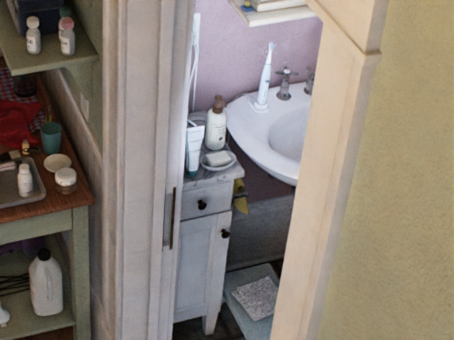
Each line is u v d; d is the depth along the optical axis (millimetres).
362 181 1328
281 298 1652
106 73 2474
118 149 2531
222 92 3218
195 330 3546
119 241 2753
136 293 2911
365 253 1361
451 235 1136
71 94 2964
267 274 3497
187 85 2459
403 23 1143
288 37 3154
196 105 3219
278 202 3647
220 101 2930
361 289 1395
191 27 2344
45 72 3356
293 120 3182
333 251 1448
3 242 2908
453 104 1077
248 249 3751
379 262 1326
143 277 2874
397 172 1231
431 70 1106
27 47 2579
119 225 2711
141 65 2364
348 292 1438
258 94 3102
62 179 2843
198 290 3315
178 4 2281
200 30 3022
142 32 2301
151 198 2671
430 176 1156
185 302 3334
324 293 1510
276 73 3134
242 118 3104
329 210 1396
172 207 2719
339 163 1336
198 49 2975
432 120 1127
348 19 1226
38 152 3015
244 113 3125
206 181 2947
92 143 2800
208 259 3223
